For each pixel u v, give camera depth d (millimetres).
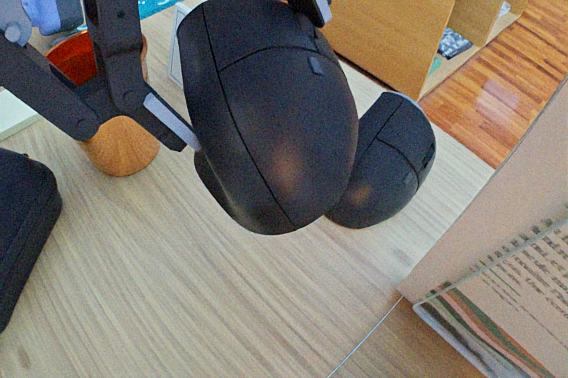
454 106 1452
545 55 1782
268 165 128
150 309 228
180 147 149
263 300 237
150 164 294
